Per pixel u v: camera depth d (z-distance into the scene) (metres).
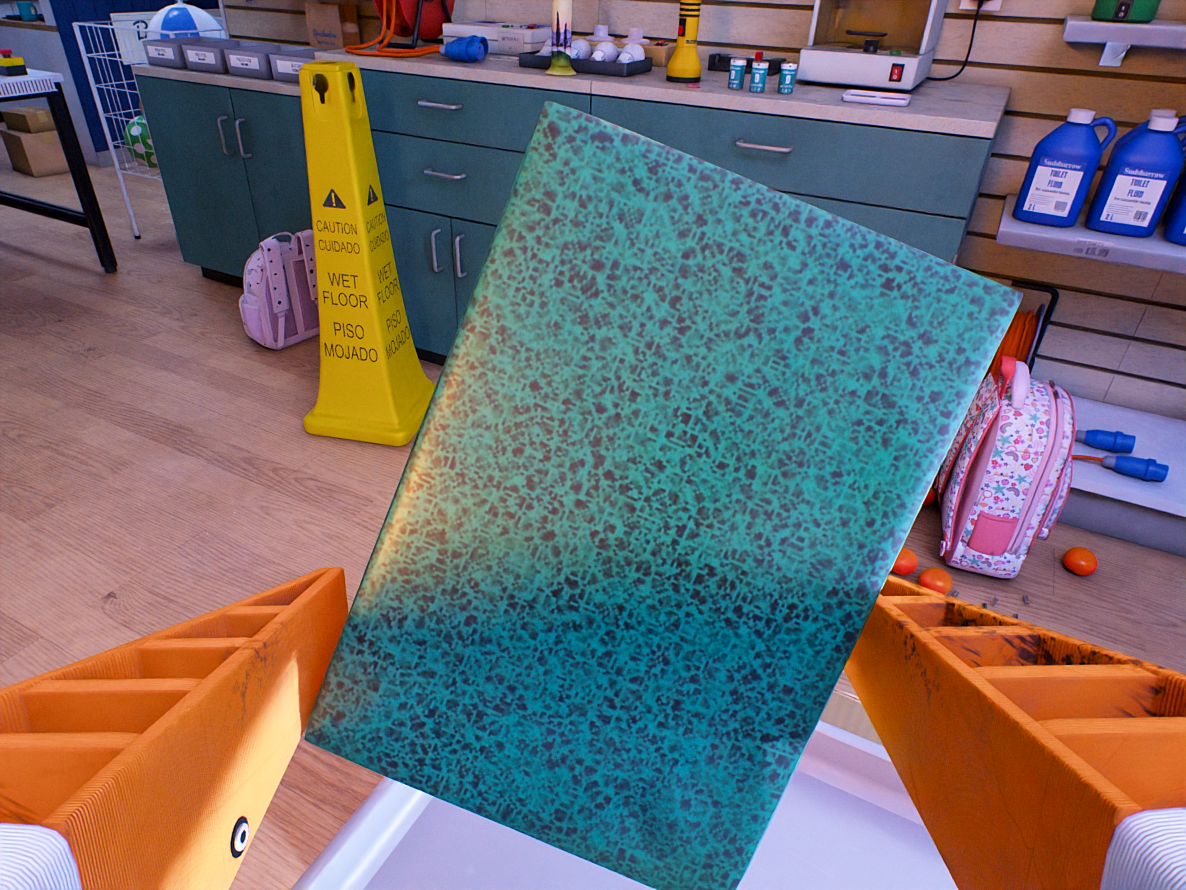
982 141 1.426
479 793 0.112
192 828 0.082
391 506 0.109
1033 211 1.709
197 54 2.494
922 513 1.882
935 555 1.749
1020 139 1.889
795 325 0.102
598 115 1.758
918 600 0.113
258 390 2.311
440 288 2.239
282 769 0.106
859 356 0.102
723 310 0.102
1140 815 0.061
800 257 0.101
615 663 0.109
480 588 0.109
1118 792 0.064
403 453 2.043
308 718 0.117
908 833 0.300
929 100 1.612
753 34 2.062
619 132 0.101
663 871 0.112
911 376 0.102
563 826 0.112
